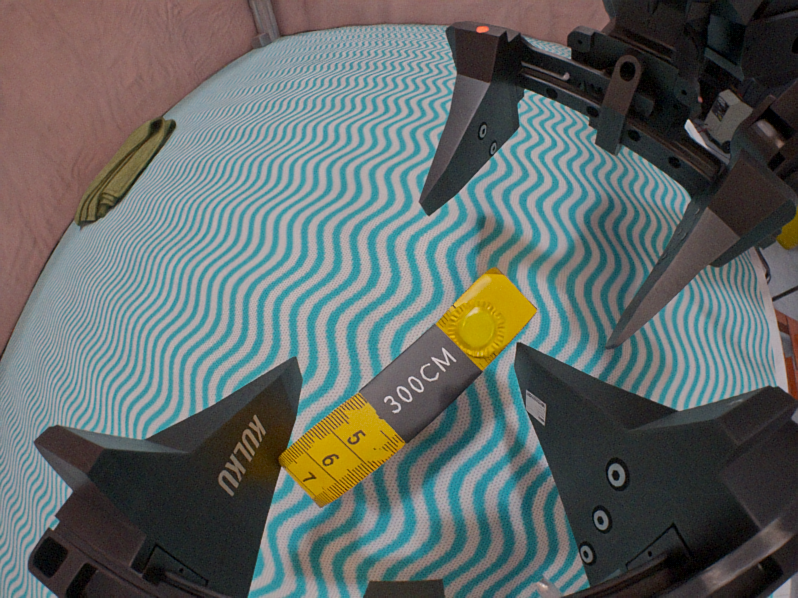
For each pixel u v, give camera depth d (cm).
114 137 34.5
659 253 18.8
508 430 14.6
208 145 31.1
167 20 31.2
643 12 5.4
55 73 17.3
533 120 27.4
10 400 15.6
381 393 8.6
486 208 21.6
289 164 26.2
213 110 37.3
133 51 28.9
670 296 6.5
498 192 22.3
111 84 28.9
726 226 5.4
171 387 16.8
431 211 11.3
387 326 17.9
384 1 47.8
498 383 15.8
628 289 17.6
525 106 29.0
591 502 5.1
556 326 17.0
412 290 18.9
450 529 12.3
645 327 16.2
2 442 12.7
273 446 7.7
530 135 26.0
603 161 24.1
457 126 10.1
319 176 24.8
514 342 16.8
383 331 17.8
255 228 22.6
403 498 13.4
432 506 13.0
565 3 35.4
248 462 6.5
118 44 25.4
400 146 25.9
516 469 13.5
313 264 20.4
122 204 28.8
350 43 45.5
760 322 14.3
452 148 10.1
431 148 25.4
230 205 24.4
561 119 27.7
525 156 24.4
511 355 16.5
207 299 19.9
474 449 14.3
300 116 30.8
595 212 21.0
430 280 19.1
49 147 22.1
